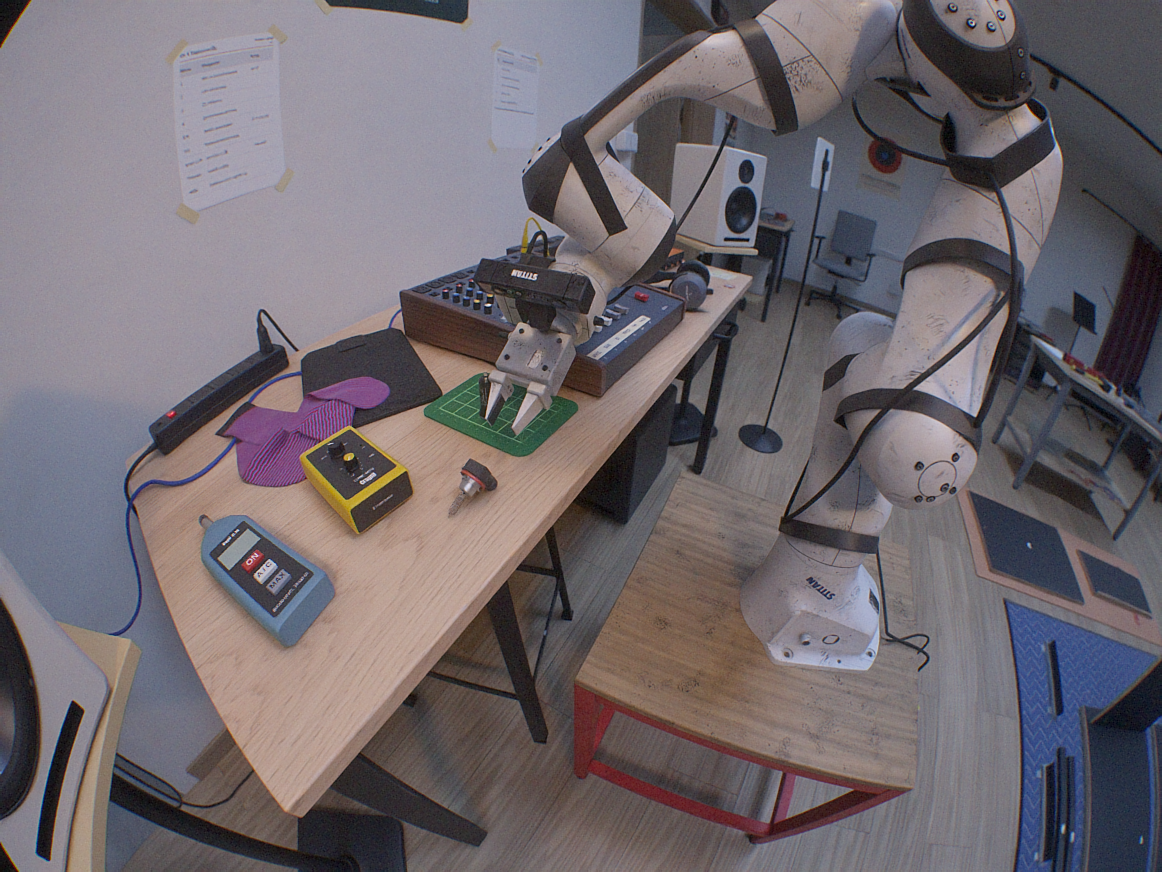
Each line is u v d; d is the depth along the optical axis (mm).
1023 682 826
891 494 279
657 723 439
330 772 201
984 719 776
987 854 444
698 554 620
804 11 205
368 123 646
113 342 349
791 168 3743
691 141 2663
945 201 232
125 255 324
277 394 558
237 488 389
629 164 1684
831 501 390
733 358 2579
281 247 602
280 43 390
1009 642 967
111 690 131
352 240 742
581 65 1135
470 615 327
